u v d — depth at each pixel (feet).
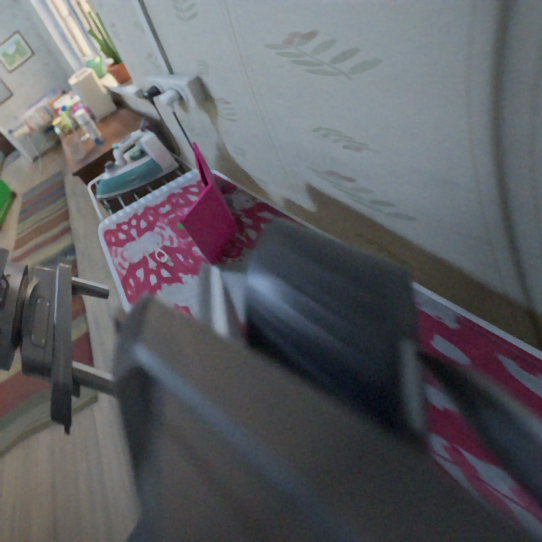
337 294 0.263
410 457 0.166
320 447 0.166
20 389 3.243
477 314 1.041
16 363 3.504
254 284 0.296
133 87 2.265
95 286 0.896
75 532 2.353
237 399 0.183
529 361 0.695
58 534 2.407
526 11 0.510
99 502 2.349
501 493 0.626
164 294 1.059
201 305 0.291
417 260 1.040
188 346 0.214
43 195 6.683
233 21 0.884
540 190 0.663
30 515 2.573
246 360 0.203
